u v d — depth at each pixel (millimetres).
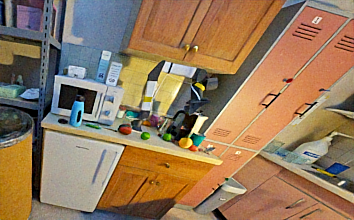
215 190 1298
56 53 1135
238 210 1346
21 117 864
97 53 1092
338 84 969
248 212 1263
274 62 743
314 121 1136
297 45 688
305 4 604
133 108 1288
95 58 1113
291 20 641
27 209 1108
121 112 1182
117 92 842
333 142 1137
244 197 1321
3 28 734
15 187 816
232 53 765
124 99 1265
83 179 1083
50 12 672
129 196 1148
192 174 943
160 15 722
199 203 1481
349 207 781
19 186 848
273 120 916
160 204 1161
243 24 690
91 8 946
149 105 920
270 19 662
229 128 992
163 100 1222
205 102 746
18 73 1259
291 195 1019
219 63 800
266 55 732
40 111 984
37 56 1163
